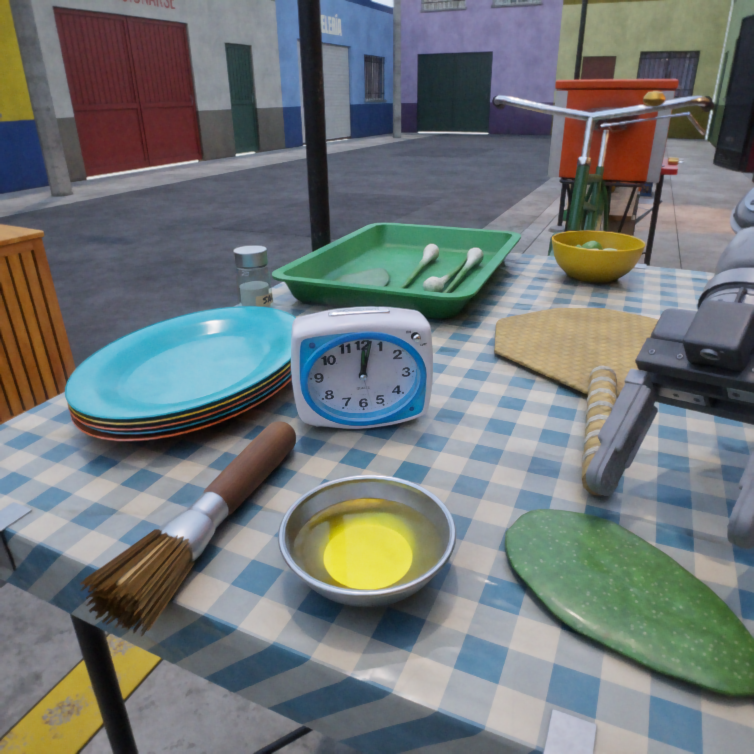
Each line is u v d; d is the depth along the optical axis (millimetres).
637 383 370
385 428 485
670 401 386
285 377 521
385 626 303
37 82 6604
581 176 1517
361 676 276
